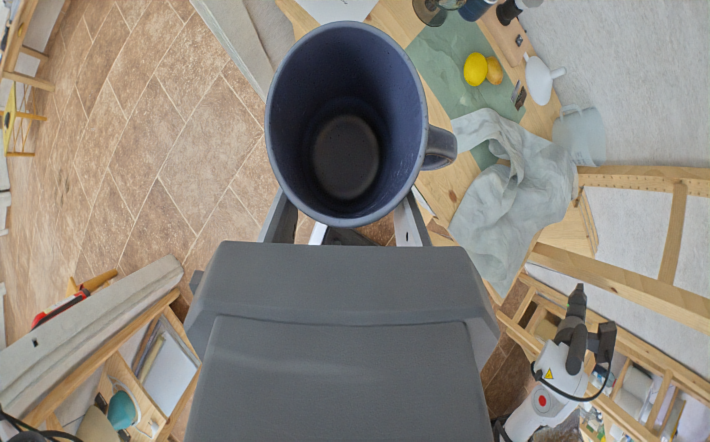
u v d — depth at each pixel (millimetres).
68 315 450
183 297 1304
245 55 608
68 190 1120
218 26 451
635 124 349
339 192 219
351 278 78
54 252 1110
